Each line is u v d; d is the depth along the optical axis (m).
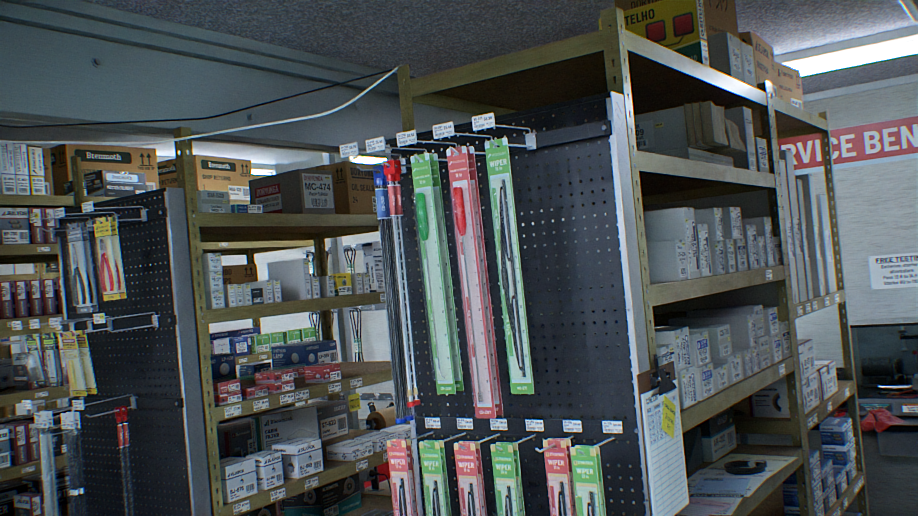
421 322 2.125
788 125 3.591
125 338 2.809
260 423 3.237
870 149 5.133
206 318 2.741
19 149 3.856
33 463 3.759
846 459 3.429
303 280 3.131
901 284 5.068
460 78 2.123
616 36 1.884
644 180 2.524
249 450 3.372
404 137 1.866
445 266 1.917
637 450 1.815
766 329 2.709
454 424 2.073
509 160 1.967
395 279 2.058
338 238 4.083
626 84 1.892
